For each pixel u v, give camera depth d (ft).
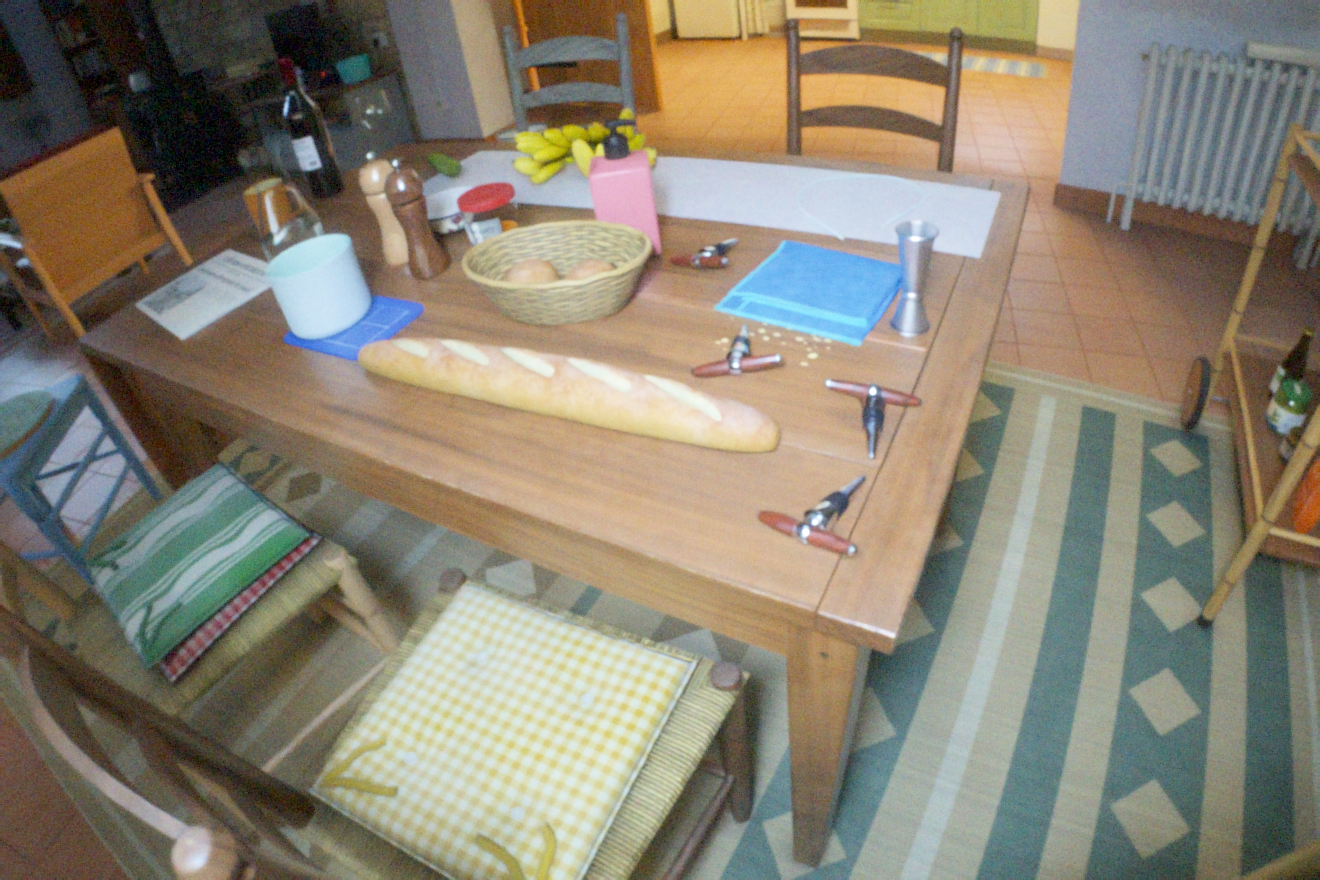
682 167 3.962
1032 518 4.867
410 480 2.271
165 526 3.388
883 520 1.848
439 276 3.282
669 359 2.516
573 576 2.408
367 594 3.521
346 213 4.223
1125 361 6.092
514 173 4.264
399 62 12.443
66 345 9.617
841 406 2.215
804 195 3.473
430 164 4.543
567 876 2.066
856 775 3.689
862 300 2.619
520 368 2.303
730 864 3.412
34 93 15.822
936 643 4.241
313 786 2.377
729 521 1.912
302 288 2.777
